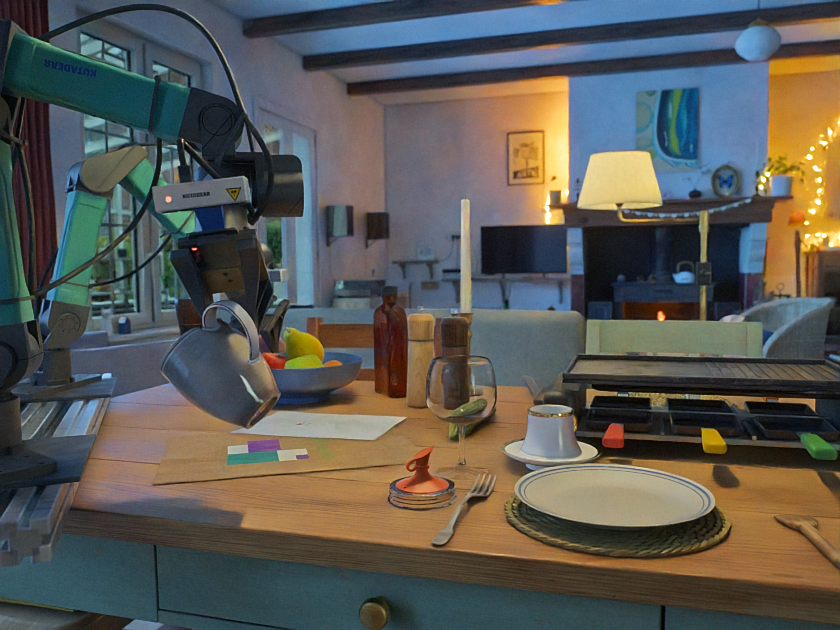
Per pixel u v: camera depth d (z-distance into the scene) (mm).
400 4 4683
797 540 645
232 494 799
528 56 6020
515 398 1348
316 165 6185
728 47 5813
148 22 4063
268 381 733
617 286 6751
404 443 1006
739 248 6865
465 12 4632
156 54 4231
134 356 2642
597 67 6147
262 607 756
